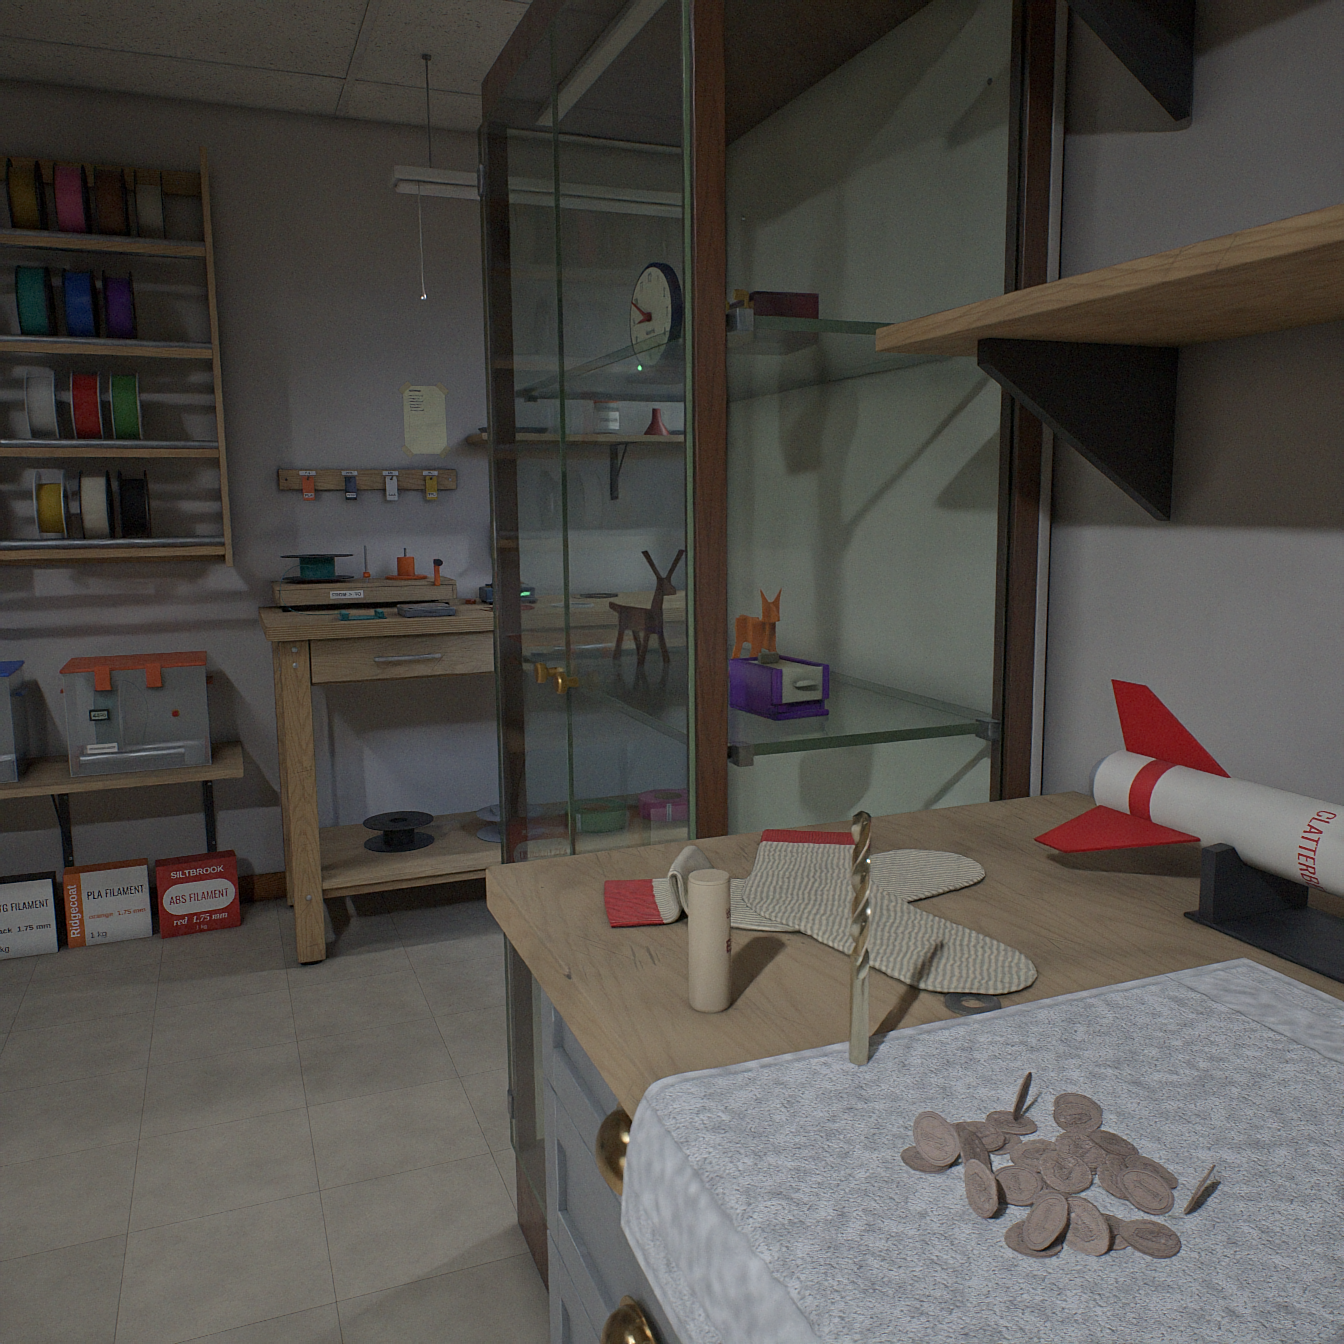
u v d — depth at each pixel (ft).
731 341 4.246
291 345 10.894
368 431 11.255
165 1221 6.297
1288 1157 1.637
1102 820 2.874
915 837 3.254
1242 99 3.042
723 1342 1.489
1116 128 3.463
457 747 11.986
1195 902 2.709
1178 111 3.168
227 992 9.263
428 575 11.650
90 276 9.630
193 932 10.542
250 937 10.443
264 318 10.776
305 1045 8.338
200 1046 8.339
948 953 2.382
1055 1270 1.402
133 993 9.262
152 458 10.569
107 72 9.629
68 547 9.829
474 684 11.970
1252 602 3.110
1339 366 2.828
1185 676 3.343
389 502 11.415
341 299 11.010
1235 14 3.046
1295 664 2.996
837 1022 2.104
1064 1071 1.889
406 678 9.840
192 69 9.582
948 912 2.660
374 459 11.310
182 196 10.394
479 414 11.639
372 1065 8.030
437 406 11.471
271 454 10.949
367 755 11.646
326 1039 8.429
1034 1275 1.393
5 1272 5.889
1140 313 2.642
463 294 11.432
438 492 11.583
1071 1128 1.710
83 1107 7.506
